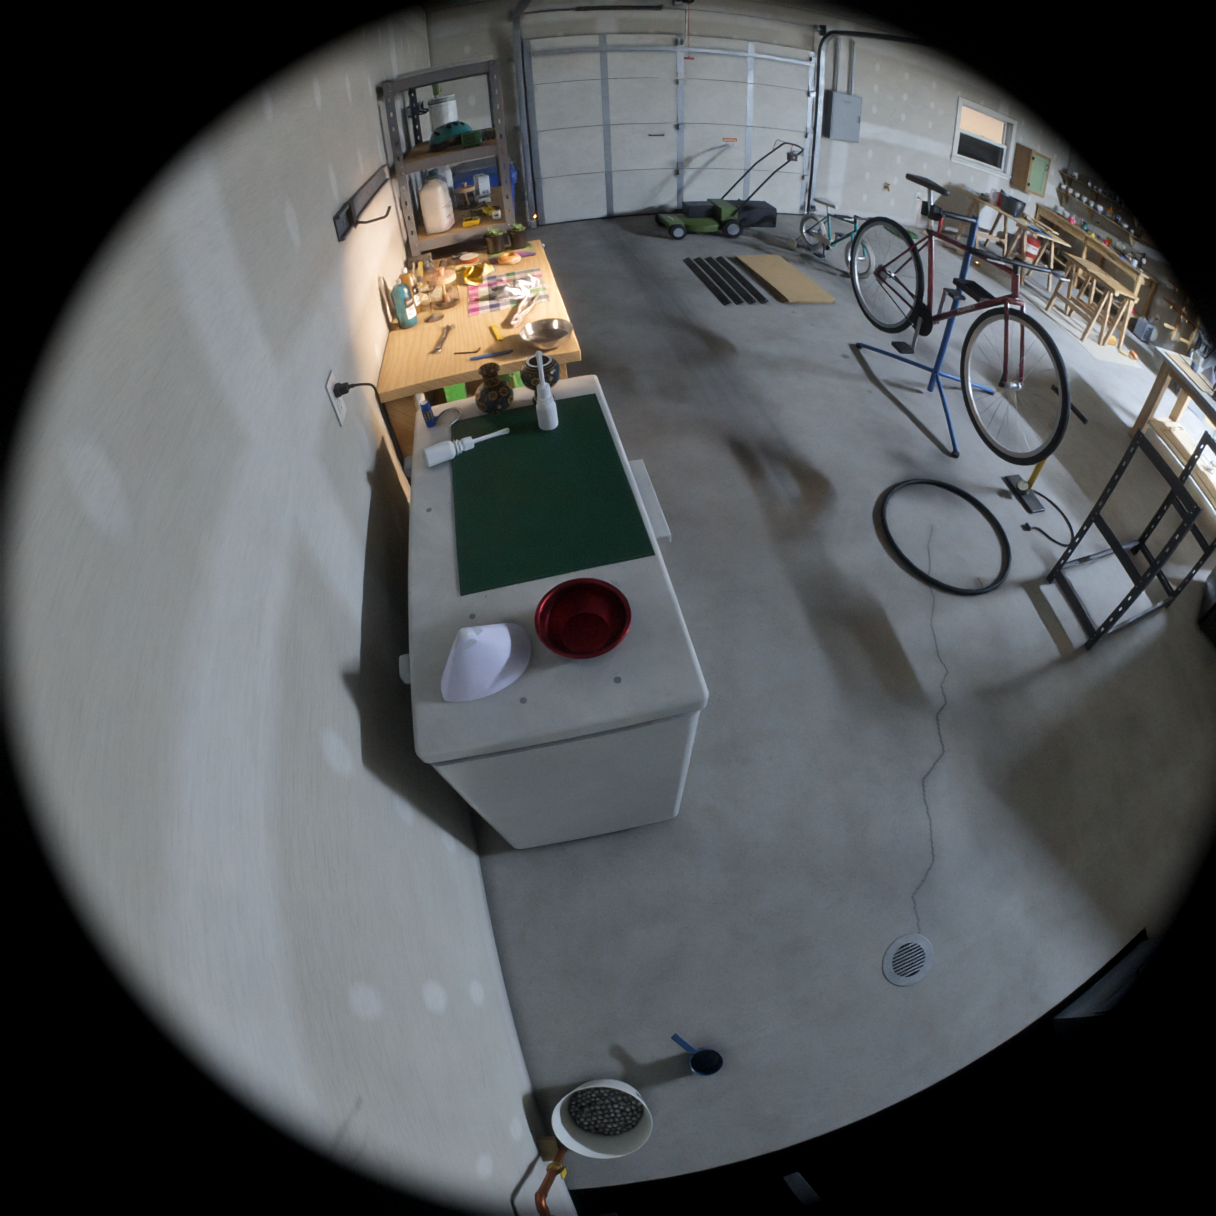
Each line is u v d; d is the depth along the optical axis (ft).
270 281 2.401
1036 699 5.895
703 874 5.085
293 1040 1.289
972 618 6.633
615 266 12.817
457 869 4.338
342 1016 1.708
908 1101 3.341
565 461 4.248
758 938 4.671
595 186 14.500
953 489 7.970
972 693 6.025
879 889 4.840
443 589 3.606
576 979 4.492
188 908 1.126
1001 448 6.787
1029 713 5.797
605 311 11.235
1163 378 7.655
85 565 1.036
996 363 10.558
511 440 4.421
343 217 3.673
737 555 7.291
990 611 6.684
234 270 1.946
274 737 2.083
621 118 12.573
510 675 3.196
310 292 3.069
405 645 4.586
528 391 4.825
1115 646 6.227
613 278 12.333
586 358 10.078
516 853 5.240
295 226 2.679
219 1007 1.019
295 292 2.797
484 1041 3.248
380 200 5.108
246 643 2.016
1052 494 8.024
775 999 4.283
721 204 13.776
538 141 12.776
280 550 2.503
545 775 3.581
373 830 2.892
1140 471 8.627
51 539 0.878
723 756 5.790
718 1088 3.750
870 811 5.336
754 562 7.221
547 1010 4.297
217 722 1.662
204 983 1.017
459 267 6.332
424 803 4.019
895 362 10.164
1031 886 4.563
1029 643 6.367
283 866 1.812
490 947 4.472
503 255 6.323
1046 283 15.291
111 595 1.157
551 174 13.847
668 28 9.972
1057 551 7.274
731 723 6.000
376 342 4.902
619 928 4.795
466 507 4.009
